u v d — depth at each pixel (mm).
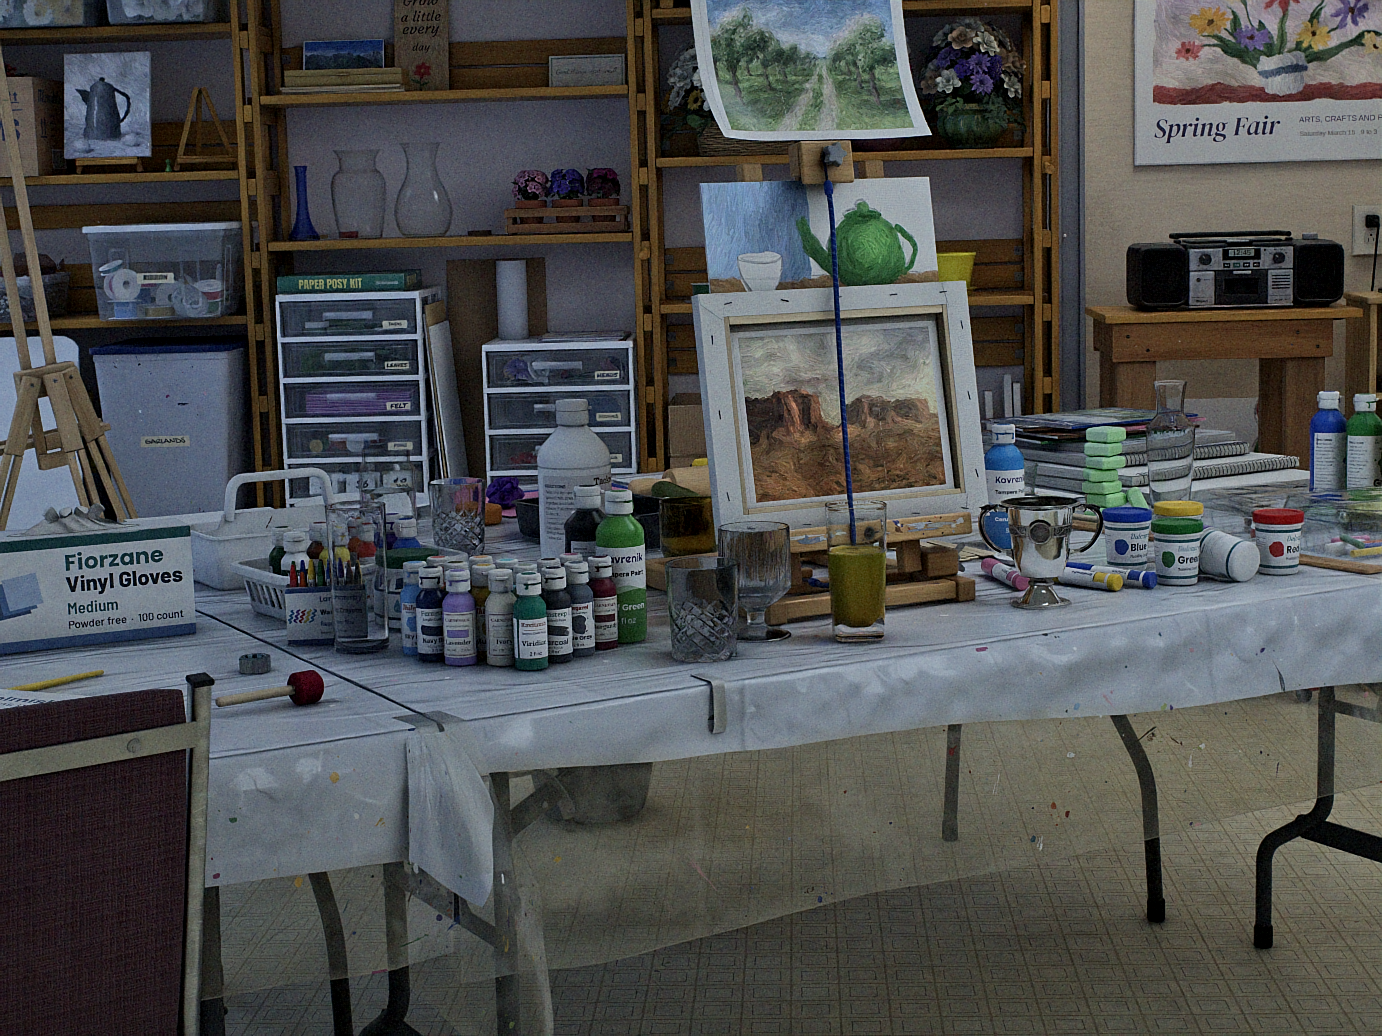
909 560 2705
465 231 5827
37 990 1896
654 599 2765
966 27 5441
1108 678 2537
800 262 2653
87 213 5840
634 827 4423
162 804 1913
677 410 5537
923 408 2709
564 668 2385
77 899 1893
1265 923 3629
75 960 1909
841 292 2655
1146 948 3652
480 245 5535
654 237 5508
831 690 2355
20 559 2532
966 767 4803
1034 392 5538
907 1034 3313
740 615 2638
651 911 3908
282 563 2679
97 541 2566
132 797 1894
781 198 2646
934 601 2700
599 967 3635
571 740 2209
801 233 2655
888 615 2624
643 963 3648
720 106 2599
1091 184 5657
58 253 5884
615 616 2472
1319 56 5573
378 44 5734
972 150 5445
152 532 2592
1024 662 2474
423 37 5725
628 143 5776
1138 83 5602
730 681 2308
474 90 5480
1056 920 3801
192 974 1987
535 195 5596
